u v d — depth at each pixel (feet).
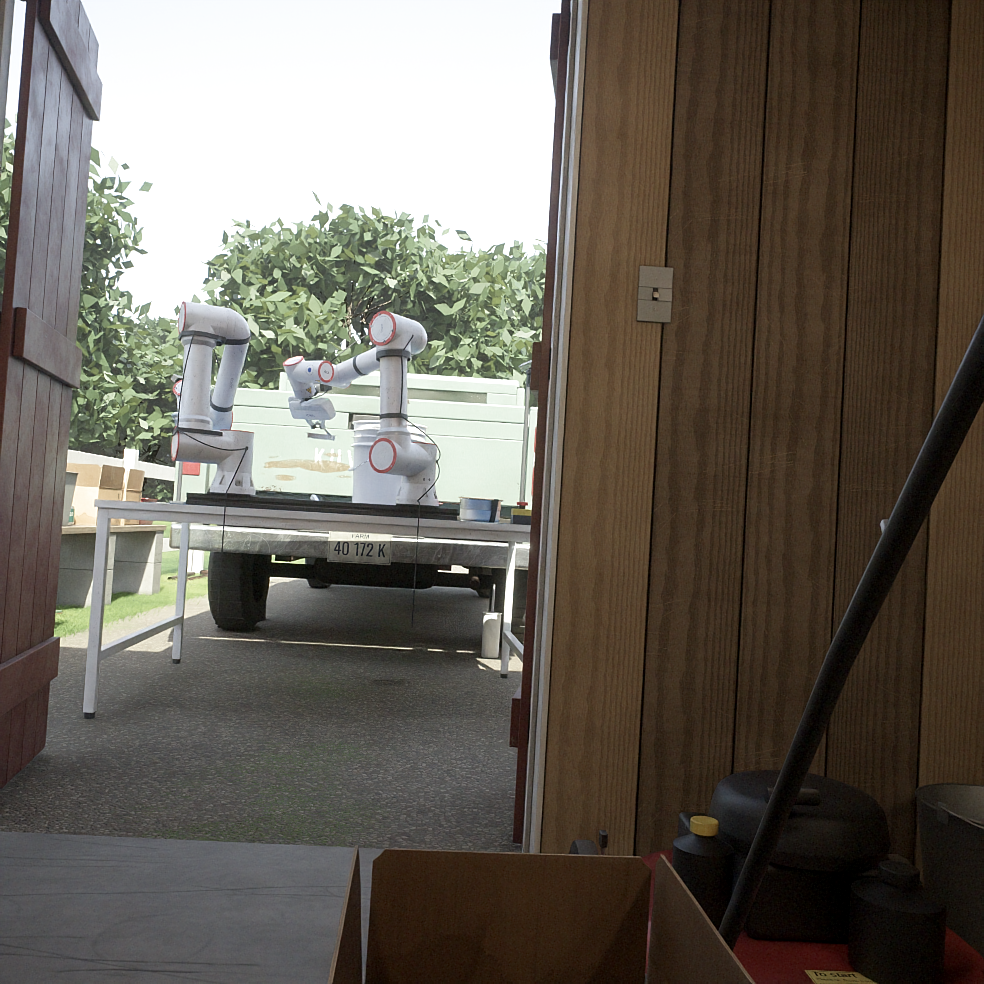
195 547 14.181
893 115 6.247
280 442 14.702
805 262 6.187
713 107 6.196
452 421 14.821
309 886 5.765
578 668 6.032
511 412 14.863
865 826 4.166
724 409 6.130
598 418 6.093
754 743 6.064
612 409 6.098
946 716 6.119
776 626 6.096
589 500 6.072
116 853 6.115
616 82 6.174
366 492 11.727
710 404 6.127
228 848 6.324
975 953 4.176
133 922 5.129
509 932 3.089
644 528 6.080
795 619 6.103
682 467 6.105
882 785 6.090
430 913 3.067
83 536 19.639
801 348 6.166
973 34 6.285
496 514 11.940
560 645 6.032
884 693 6.111
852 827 4.134
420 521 10.148
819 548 6.125
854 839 4.120
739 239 6.173
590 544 6.062
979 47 6.284
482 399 24.753
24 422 7.034
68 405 8.341
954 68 6.272
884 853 4.217
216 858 6.132
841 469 6.152
